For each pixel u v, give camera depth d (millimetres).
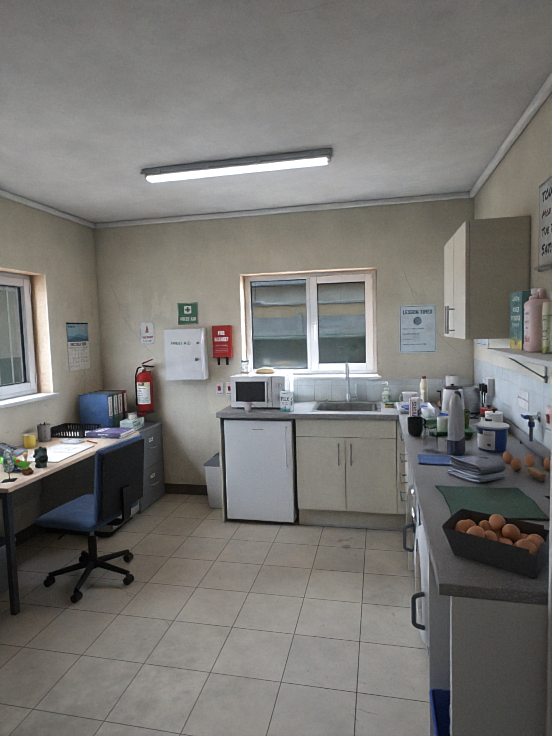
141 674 2136
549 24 1655
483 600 1148
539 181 2237
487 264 2424
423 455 2293
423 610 1837
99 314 4527
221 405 4335
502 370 2941
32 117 2246
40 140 2513
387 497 3496
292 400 3644
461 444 2279
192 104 2163
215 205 3917
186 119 2314
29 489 3518
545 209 2121
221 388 4308
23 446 3469
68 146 2603
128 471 2887
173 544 3434
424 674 2086
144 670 2161
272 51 1768
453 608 1165
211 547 3369
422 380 3767
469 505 1650
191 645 2324
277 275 4274
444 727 1653
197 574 3001
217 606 2646
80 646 2340
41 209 3723
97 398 4066
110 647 2326
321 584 2842
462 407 2373
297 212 4046
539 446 2229
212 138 2551
